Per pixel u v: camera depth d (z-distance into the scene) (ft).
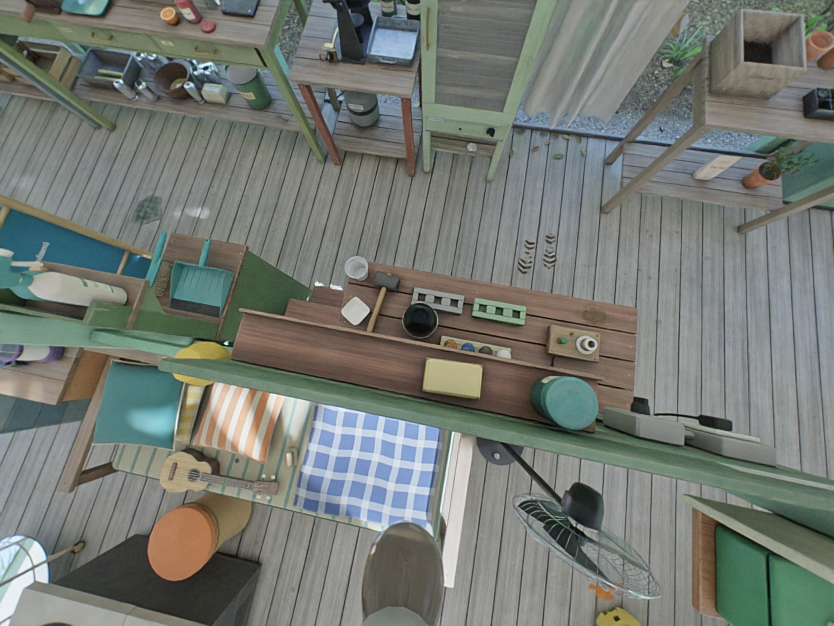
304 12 5.424
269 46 4.680
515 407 1.586
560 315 3.502
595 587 5.327
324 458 4.648
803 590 1.482
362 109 6.254
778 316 6.156
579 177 6.944
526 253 6.618
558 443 1.169
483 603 5.340
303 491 4.560
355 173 7.178
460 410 1.456
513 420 1.499
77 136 7.672
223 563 5.357
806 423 5.740
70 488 4.301
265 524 5.720
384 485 4.540
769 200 5.904
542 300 3.545
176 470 4.516
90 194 7.317
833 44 3.991
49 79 6.367
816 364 5.945
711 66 4.308
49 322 2.801
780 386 5.887
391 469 4.582
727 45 4.098
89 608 4.111
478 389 1.508
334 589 5.464
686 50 7.840
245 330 1.723
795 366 5.961
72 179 7.420
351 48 4.819
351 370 1.656
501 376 1.620
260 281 4.526
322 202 7.054
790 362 5.969
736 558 1.686
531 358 3.415
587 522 2.664
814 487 1.245
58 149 7.612
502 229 6.756
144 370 4.315
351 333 1.697
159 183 7.312
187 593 4.654
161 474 4.512
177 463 4.535
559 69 5.932
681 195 5.992
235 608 4.815
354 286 3.664
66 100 6.975
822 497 1.104
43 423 5.397
